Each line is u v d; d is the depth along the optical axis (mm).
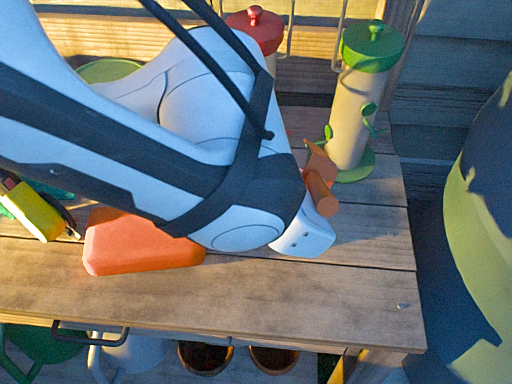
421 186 1153
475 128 655
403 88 950
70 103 205
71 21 815
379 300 612
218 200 263
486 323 612
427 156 1091
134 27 813
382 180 749
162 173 241
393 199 723
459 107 969
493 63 876
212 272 639
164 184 249
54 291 622
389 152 791
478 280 607
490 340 616
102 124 215
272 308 605
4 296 616
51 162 222
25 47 194
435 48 867
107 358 1044
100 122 214
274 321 593
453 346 705
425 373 832
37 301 612
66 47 862
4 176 607
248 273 638
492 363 630
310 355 1151
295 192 294
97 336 886
